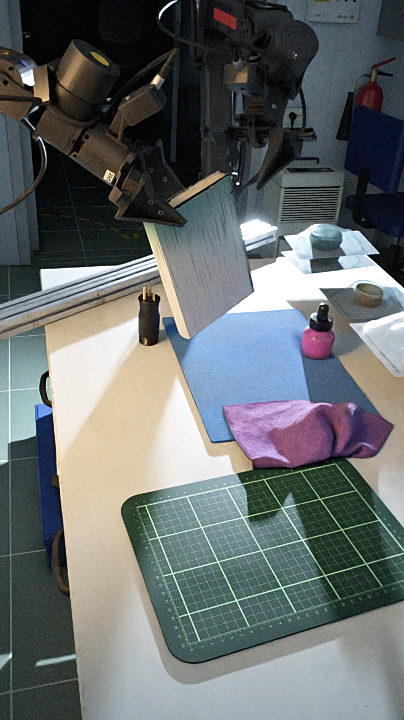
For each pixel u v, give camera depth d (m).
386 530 0.726
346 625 0.622
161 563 0.669
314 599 0.642
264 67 0.902
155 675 0.568
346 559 0.687
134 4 6.157
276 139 0.874
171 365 0.992
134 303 1.156
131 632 0.602
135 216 0.768
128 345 1.034
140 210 0.773
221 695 0.556
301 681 0.571
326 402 0.926
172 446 0.831
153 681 0.563
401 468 0.820
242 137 0.924
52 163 4.930
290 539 0.706
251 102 0.901
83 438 0.834
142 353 1.016
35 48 8.510
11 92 0.713
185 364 0.989
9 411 2.325
